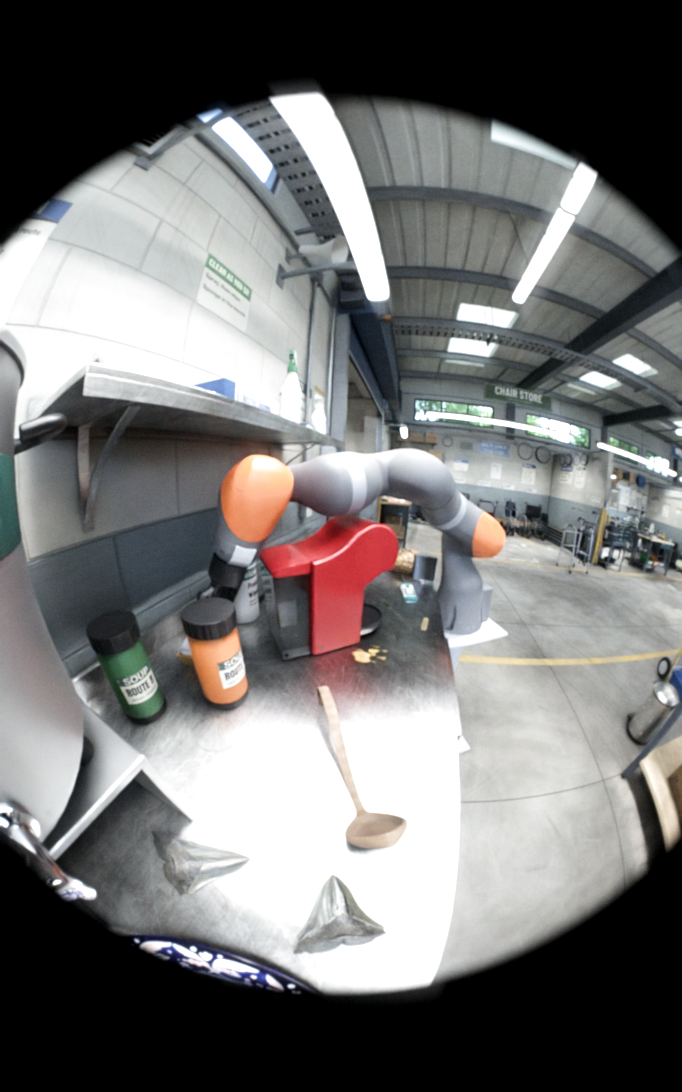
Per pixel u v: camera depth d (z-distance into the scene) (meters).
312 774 0.307
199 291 0.457
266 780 0.288
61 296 0.146
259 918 0.075
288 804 0.253
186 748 0.312
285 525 1.263
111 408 0.263
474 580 0.898
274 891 0.120
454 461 6.764
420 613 0.799
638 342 1.565
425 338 4.199
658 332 1.017
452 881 0.123
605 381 3.477
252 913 0.081
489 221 1.028
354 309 1.460
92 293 0.204
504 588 3.085
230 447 0.782
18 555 0.098
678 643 1.255
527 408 5.746
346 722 0.412
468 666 1.737
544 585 3.148
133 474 0.460
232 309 0.604
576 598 2.695
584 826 0.375
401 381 6.607
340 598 0.582
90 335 0.253
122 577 0.458
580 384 3.887
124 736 0.290
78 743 0.102
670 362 1.311
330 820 0.233
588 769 0.679
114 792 0.107
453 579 0.919
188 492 0.638
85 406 0.220
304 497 0.560
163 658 0.512
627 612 2.158
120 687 0.298
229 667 0.396
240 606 0.682
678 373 1.344
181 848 0.142
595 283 1.126
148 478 0.502
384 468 0.634
